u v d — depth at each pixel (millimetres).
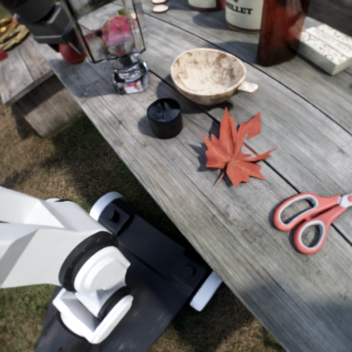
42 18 348
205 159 335
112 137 377
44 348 554
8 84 1057
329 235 261
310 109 353
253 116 359
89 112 414
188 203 308
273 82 390
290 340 214
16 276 272
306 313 224
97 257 373
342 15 767
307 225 261
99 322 688
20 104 1137
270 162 319
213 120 365
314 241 261
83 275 358
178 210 306
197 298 742
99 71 471
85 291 390
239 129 340
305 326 218
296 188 297
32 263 291
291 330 219
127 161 351
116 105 411
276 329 223
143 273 814
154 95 409
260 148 331
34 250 284
